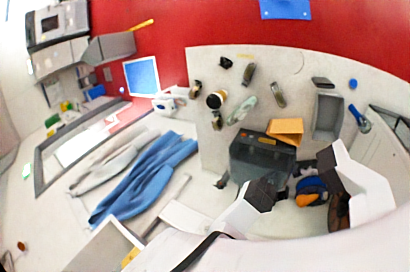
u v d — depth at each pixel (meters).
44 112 2.069
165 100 1.483
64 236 0.428
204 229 0.570
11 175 0.627
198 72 0.633
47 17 1.065
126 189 0.712
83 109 2.487
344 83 0.358
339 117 0.392
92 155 1.160
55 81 2.200
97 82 3.218
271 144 0.545
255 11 1.028
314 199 0.540
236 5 1.068
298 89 0.464
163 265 0.052
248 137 0.597
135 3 1.486
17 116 1.309
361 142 0.345
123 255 0.401
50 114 2.244
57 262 0.246
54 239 0.370
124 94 2.707
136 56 2.003
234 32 1.228
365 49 0.667
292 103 0.501
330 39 0.830
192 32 1.417
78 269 0.190
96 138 4.001
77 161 1.052
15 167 0.782
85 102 2.932
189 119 1.580
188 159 1.100
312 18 0.821
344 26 0.692
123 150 1.026
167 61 1.779
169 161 0.946
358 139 0.370
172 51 1.664
